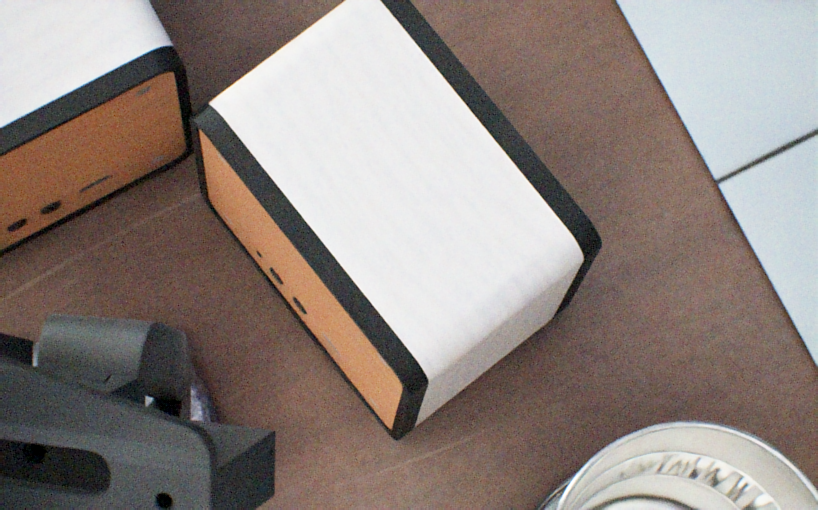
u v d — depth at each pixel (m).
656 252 0.684
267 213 0.590
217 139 0.591
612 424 0.672
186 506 0.351
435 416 0.670
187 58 0.690
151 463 0.352
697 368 0.677
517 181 0.592
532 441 0.670
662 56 1.470
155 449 0.351
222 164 0.607
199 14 0.693
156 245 0.677
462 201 0.590
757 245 1.446
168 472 0.351
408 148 0.592
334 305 0.601
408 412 0.615
